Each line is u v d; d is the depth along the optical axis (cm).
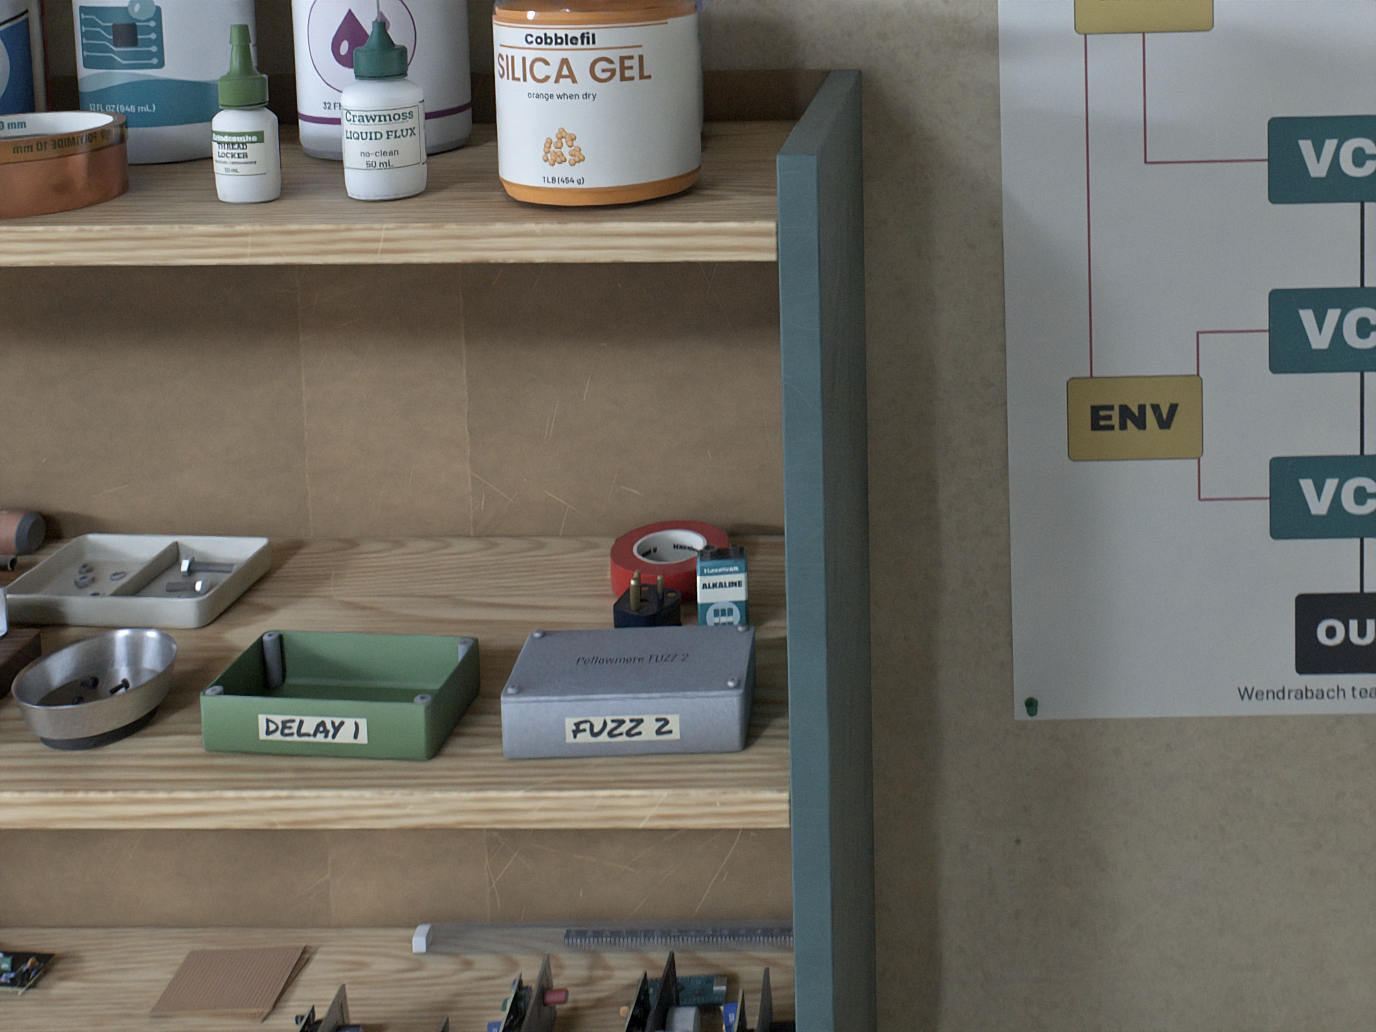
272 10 88.8
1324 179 88.8
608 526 89.5
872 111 88.9
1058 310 89.8
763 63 88.7
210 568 84.0
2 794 65.0
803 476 62.6
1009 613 91.9
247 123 65.7
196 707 71.5
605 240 62.1
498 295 88.1
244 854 91.9
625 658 69.8
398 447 89.2
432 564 86.0
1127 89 88.4
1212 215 89.1
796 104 86.8
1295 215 89.0
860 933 80.1
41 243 62.5
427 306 88.3
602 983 87.3
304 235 62.3
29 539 87.2
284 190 69.0
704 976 86.5
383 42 66.8
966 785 93.0
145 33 74.3
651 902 91.9
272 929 92.1
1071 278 89.6
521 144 64.3
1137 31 88.1
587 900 91.9
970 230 89.5
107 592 82.3
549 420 88.9
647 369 88.5
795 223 61.5
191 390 89.0
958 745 92.8
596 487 89.2
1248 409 90.3
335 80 74.8
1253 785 92.8
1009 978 94.3
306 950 90.3
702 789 64.7
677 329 88.2
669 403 88.7
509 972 88.3
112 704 67.7
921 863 93.6
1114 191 89.0
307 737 67.1
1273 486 90.7
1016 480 90.9
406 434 89.1
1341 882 93.3
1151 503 90.9
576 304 88.1
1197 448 90.5
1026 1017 94.5
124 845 92.0
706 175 71.4
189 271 88.3
